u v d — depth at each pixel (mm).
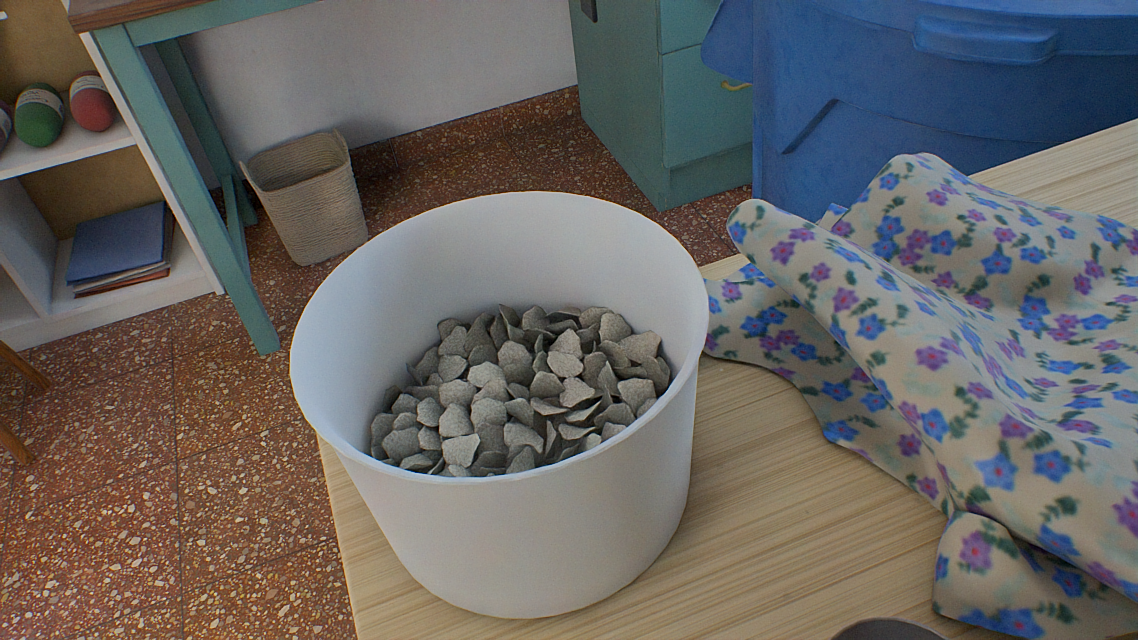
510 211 392
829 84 971
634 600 357
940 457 341
